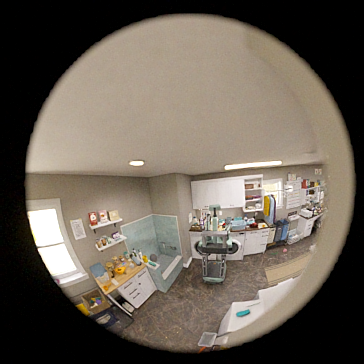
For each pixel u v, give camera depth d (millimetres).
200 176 3032
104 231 1049
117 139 408
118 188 1479
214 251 1357
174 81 171
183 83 183
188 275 1675
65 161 314
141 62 83
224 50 63
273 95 160
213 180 2547
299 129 279
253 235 1927
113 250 1085
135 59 67
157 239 2266
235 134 524
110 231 1159
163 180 2150
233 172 2678
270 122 331
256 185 2228
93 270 472
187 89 208
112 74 77
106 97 140
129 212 1650
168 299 935
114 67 60
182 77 160
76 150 301
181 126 428
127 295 560
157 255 2114
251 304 253
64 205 471
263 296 323
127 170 1213
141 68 101
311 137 278
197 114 343
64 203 476
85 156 429
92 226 794
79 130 189
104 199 1177
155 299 883
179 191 2118
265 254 1703
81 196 779
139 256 1311
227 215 2744
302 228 1423
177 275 1663
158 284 1138
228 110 309
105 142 389
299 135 341
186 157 998
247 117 338
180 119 370
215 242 1467
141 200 2011
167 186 2114
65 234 361
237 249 1909
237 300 718
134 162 857
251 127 420
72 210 592
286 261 1029
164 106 274
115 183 1424
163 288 1115
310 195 1405
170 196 2091
